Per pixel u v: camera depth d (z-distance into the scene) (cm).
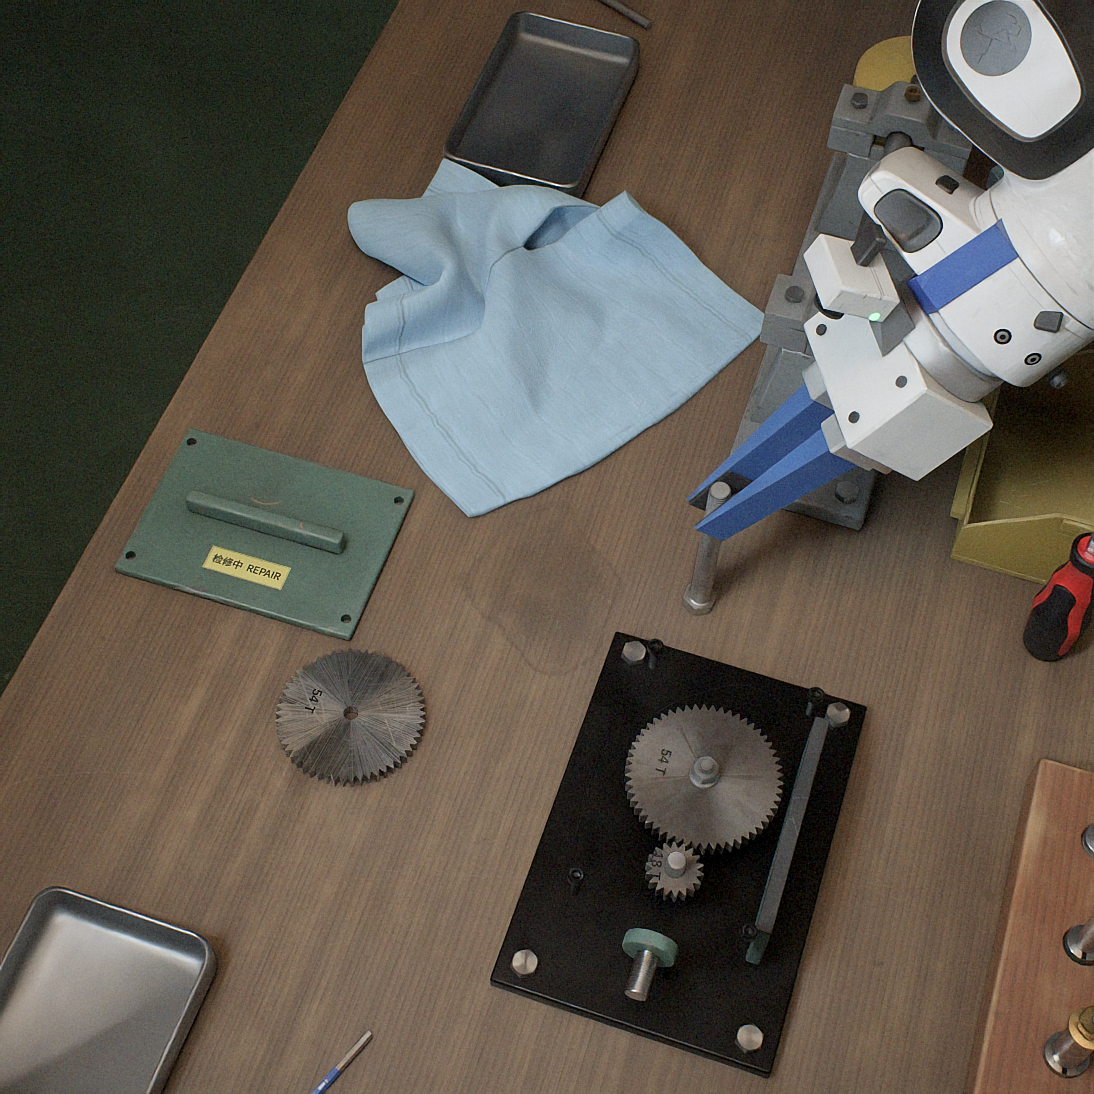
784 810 95.7
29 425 210.9
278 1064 88.5
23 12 250.7
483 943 92.2
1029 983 88.7
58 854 94.4
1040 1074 86.2
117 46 247.3
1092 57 76.0
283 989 90.6
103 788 96.5
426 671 101.0
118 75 244.2
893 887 94.5
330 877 94.0
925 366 84.6
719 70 129.0
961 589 105.0
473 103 124.1
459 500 106.8
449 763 97.9
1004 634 103.3
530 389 110.6
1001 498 108.1
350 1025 89.7
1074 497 108.3
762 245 119.7
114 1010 89.5
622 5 131.6
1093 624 103.9
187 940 90.3
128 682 100.1
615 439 109.8
